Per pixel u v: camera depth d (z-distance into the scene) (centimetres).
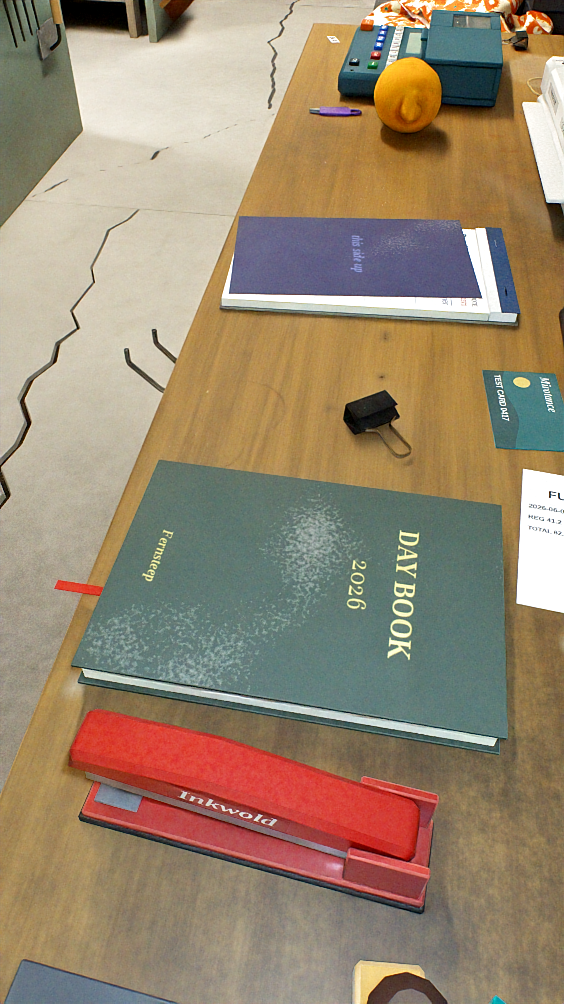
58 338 185.0
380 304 60.1
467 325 59.7
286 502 43.8
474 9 117.0
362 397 53.4
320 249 66.1
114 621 38.0
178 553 41.1
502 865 31.9
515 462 48.9
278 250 65.9
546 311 61.2
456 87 90.6
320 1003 28.4
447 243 67.0
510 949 29.7
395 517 43.1
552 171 72.7
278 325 59.5
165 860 31.9
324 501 43.9
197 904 30.8
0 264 209.1
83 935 30.0
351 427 50.9
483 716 34.6
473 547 41.6
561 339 58.5
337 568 40.5
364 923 30.3
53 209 232.1
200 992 28.7
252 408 52.5
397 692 35.4
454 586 39.7
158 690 37.2
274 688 35.5
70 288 200.9
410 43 99.8
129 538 41.8
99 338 185.2
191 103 294.7
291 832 29.6
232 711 36.7
